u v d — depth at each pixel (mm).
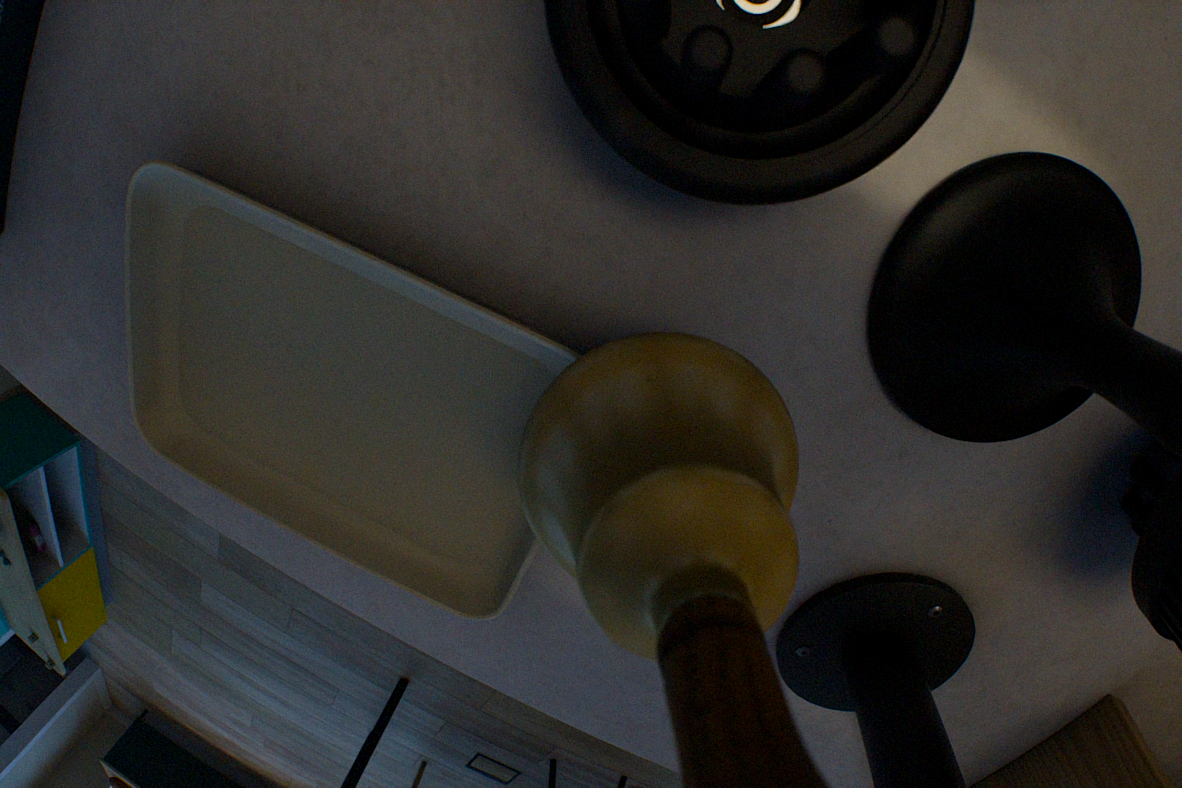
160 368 205
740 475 90
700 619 69
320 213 170
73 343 222
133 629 2261
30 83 164
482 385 184
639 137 107
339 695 2038
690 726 55
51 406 247
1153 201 119
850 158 101
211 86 156
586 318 170
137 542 1874
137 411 205
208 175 171
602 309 168
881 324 148
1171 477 153
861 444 172
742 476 90
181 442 220
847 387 164
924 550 186
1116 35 103
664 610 77
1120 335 93
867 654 193
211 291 187
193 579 1888
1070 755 204
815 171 104
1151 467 146
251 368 200
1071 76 112
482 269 169
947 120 126
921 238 135
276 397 204
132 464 251
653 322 167
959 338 135
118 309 206
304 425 207
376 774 2343
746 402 124
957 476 170
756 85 97
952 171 131
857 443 172
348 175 163
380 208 166
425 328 178
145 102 162
